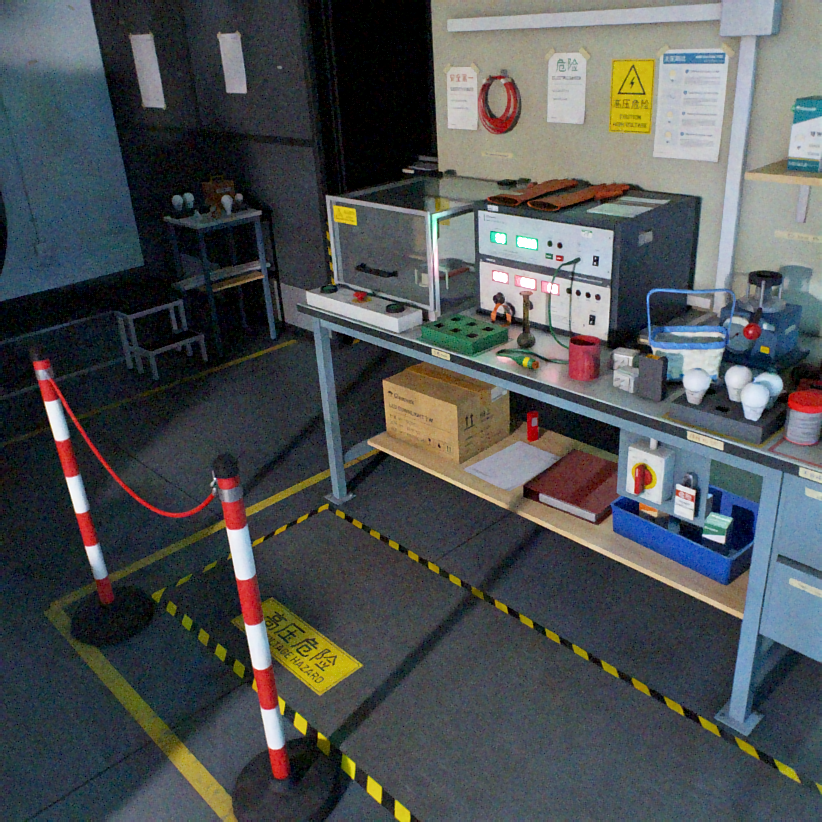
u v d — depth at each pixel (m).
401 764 2.048
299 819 1.889
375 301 2.681
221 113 4.714
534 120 2.761
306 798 1.932
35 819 1.974
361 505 3.157
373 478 3.336
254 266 4.762
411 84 5.718
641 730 2.099
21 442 3.830
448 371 3.162
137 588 2.712
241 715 2.232
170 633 2.554
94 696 2.330
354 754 2.085
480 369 2.302
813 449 1.748
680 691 2.215
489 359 2.305
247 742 2.147
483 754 2.061
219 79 4.612
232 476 1.587
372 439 3.211
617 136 2.556
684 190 2.456
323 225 4.365
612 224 2.180
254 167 4.658
